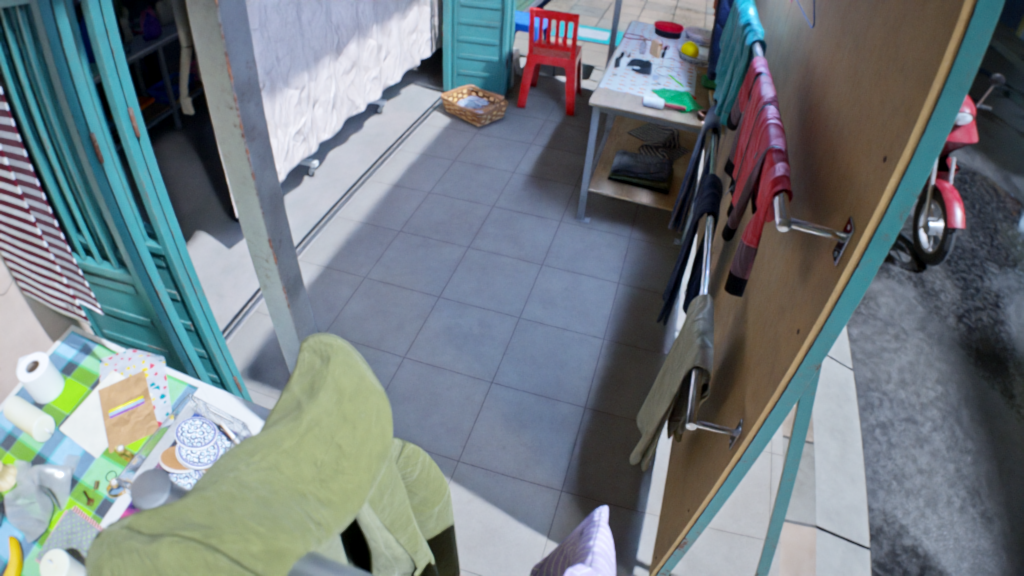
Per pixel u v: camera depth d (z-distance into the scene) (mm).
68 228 1314
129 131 1209
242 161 665
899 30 704
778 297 1140
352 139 3796
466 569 1812
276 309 854
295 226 3067
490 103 4144
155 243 1471
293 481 446
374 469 486
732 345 1482
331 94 3082
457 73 4317
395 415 2243
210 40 556
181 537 340
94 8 985
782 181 881
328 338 533
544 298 2790
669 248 3148
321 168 3510
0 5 847
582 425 2275
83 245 1472
